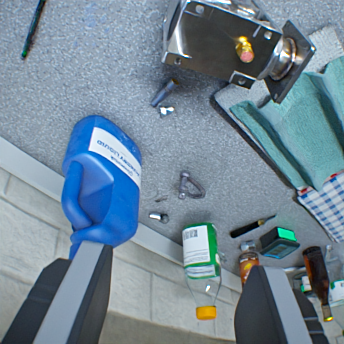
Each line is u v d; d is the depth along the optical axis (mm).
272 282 65
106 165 436
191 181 603
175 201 670
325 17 366
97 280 58
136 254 692
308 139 503
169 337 640
